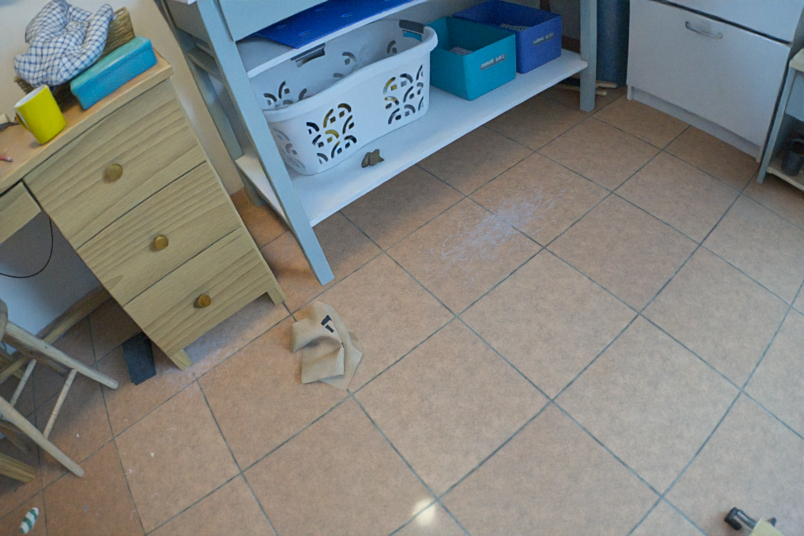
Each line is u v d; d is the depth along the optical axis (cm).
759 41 110.7
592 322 110.4
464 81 142.8
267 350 122.2
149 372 120.2
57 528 90.5
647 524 75.8
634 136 157.4
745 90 125.4
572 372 102.6
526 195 145.3
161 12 113.3
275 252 148.2
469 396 103.7
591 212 135.4
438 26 164.3
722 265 113.1
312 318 120.1
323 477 95.8
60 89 85.8
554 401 98.8
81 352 133.6
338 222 152.4
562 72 153.3
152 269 99.4
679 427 87.7
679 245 120.8
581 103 171.9
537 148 161.0
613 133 160.5
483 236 136.6
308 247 123.5
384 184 161.7
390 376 110.8
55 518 92.5
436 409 102.9
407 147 135.7
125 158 82.5
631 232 127.3
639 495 80.3
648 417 91.2
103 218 85.3
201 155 93.7
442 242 137.8
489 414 99.8
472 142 169.9
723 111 138.0
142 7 108.5
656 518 76.1
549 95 185.0
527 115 176.8
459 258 132.4
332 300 130.2
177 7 97.3
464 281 126.5
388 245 141.0
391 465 95.6
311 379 111.6
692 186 135.4
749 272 109.4
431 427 100.1
